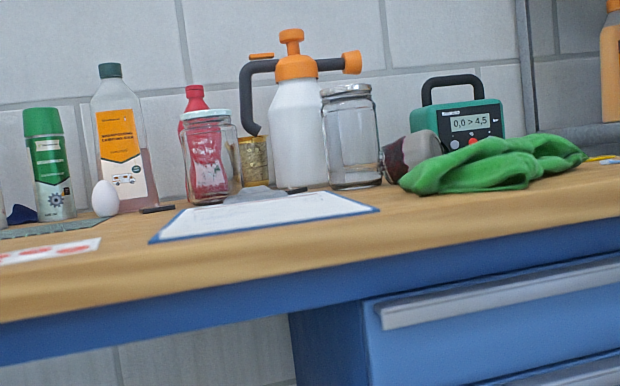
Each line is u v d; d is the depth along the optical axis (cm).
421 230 50.6
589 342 61.2
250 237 46.8
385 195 67.2
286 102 93.6
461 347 57.3
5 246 61.6
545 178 64.4
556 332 60.0
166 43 108.1
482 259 56.8
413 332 55.9
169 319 49.5
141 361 110.4
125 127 90.2
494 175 57.7
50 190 90.4
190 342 112.6
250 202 76.7
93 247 50.6
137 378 110.4
